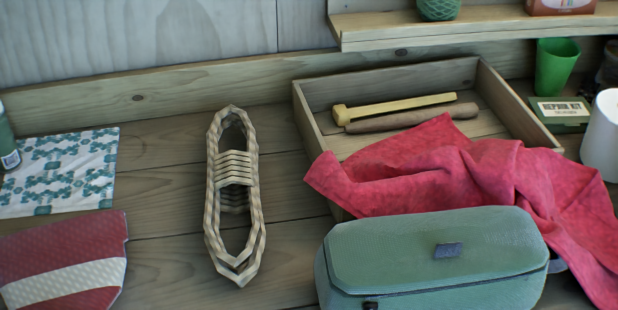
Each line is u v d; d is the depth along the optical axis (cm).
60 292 68.0
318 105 98.7
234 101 101.1
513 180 74.9
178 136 96.4
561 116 96.4
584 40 107.1
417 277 60.7
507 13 96.7
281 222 81.9
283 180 88.4
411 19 94.0
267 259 76.7
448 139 93.7
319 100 98.1
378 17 94.3
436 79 101.8
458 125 97.1
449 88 103.8
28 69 91.4
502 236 64.7
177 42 94.4
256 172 84.0
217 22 93.7
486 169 76.4
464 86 104.5
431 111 96.3
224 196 84.1
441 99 100.8
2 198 84.5
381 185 75.8
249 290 72.8
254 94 101.0
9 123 94.4
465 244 63.7
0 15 84.3
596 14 98.2
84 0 86.3
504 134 95.3
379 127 94.5
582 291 71.3
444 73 101.4
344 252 63.2
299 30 97.5
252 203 78.6
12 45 88.0
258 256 72.9
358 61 100.9
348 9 95.1
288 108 102.2
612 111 83.7
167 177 88.8
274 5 93.8
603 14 94.5
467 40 91.6
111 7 88.1
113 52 93.0
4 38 86.9
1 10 83.9
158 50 94.6
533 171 77.9
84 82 92.9
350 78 97.0
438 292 61.5
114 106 96.9
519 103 90.9
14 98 91.6
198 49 96.0
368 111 97.6
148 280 73.7
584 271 69.6
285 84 101.0
